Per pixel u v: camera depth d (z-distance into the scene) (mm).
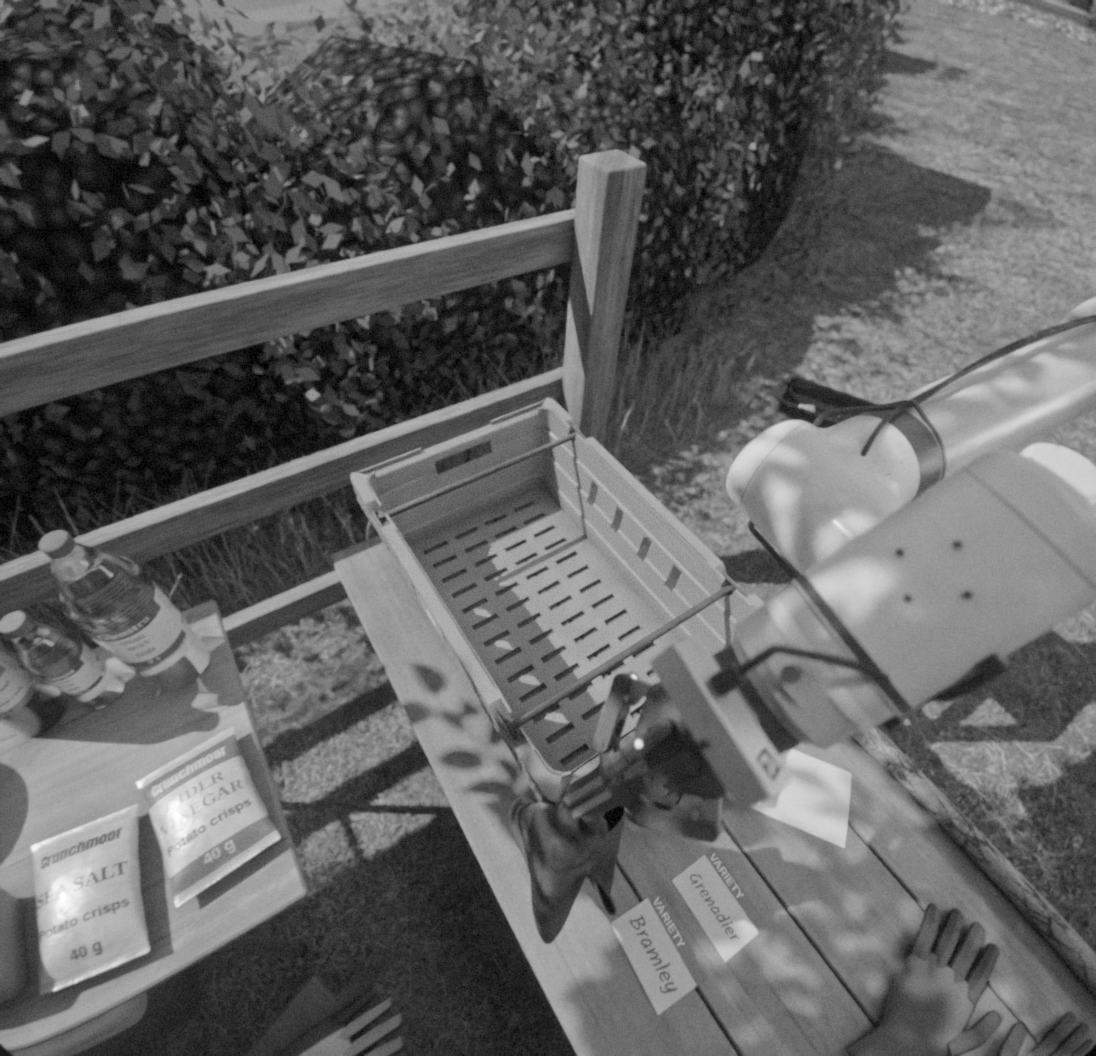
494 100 1479
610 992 657
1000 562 286
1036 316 3163
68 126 1239
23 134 1186
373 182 1547
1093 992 641
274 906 697
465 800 788
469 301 1733
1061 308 3236
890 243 3715
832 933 702
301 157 1486
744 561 1966
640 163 983
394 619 968
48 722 812
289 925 1261
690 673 308
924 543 308
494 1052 1129
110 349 801
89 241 1342
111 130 1203
